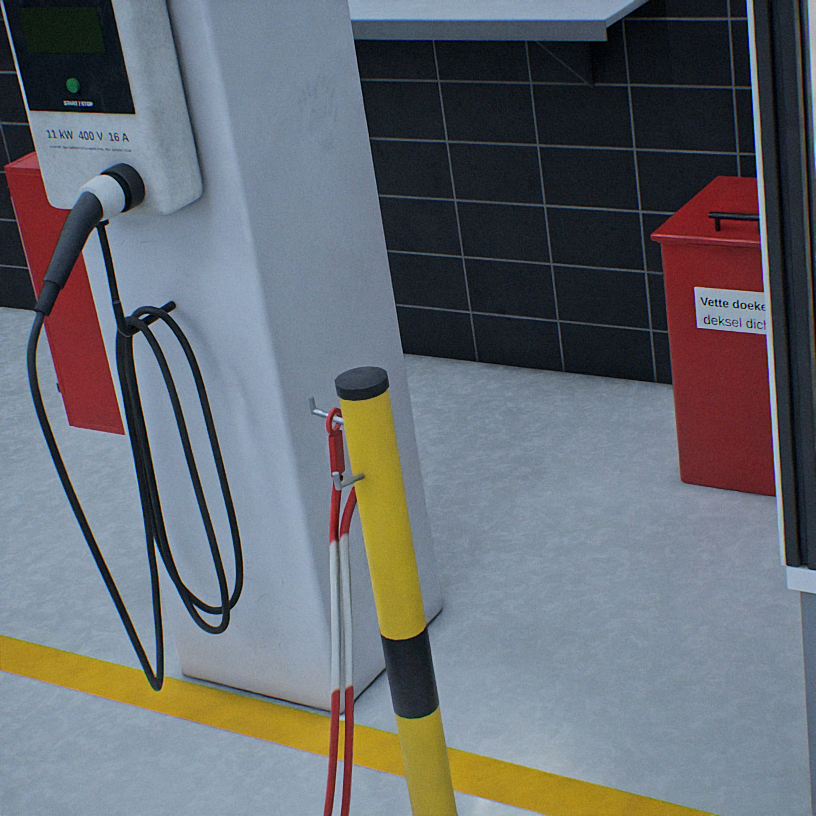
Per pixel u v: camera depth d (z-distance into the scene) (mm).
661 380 4289
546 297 4359
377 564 2163
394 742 3145
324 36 2947
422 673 2230
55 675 3506
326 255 3026
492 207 4325
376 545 2149
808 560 1925
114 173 2732
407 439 3321
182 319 3000
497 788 2986
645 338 4260
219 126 2769
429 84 4264
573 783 2969
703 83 3886
